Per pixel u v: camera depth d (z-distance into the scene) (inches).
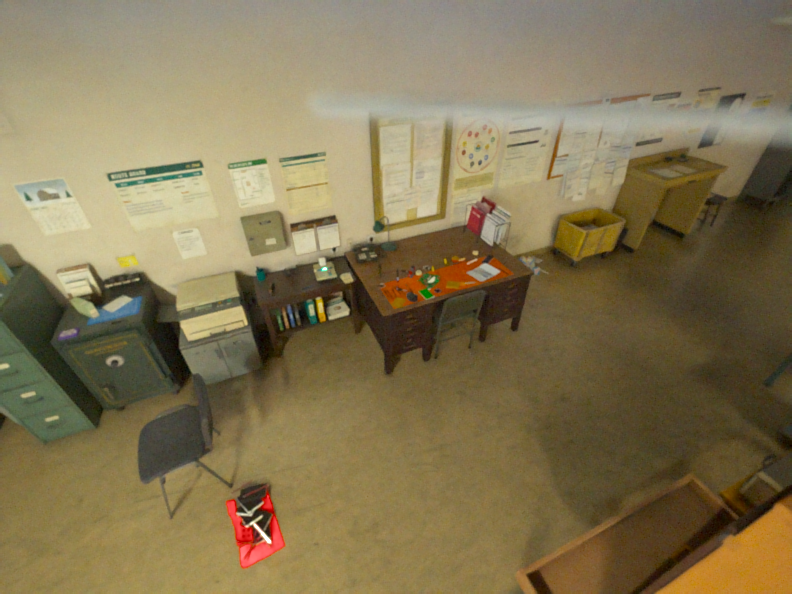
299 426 125.02
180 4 95.48
